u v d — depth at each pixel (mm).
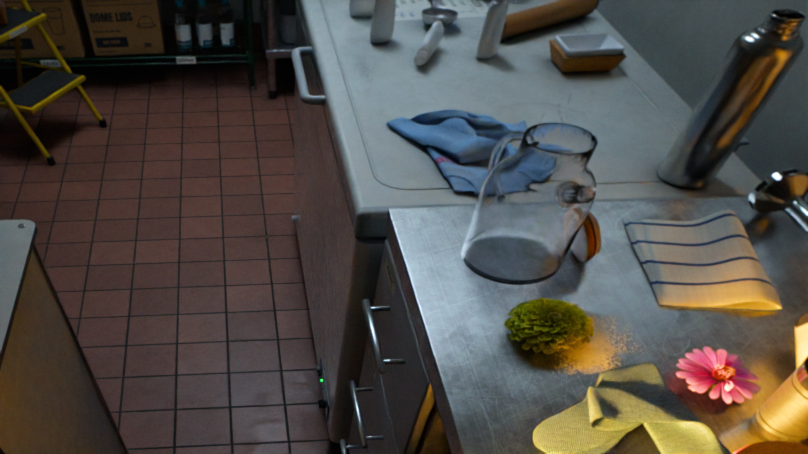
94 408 1326
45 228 2368
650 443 690
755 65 877
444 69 1317
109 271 2218
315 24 1456
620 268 869
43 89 2531
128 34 2802
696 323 803
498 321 806
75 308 2104
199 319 2070
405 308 895
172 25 3136
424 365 826
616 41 1286
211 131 2791
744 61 882
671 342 783
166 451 1753
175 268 2226
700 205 958
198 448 1759
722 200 966
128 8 2712
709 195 1040
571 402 725
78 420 1204
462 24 1455
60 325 1128
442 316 812
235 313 2087
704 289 828
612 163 1100
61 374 1117
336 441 1664
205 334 2028
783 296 834
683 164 1023
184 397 1870
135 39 2823
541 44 1390
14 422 891
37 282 1022
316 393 1878
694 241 891
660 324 802
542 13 1393
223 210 2434
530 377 749
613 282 851
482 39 1309
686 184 1044
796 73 1089
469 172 1055
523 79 1290
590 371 754
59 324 1123
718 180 1067
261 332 2033
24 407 932
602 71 1311
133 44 2841
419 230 922
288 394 1876
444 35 1419
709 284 832
